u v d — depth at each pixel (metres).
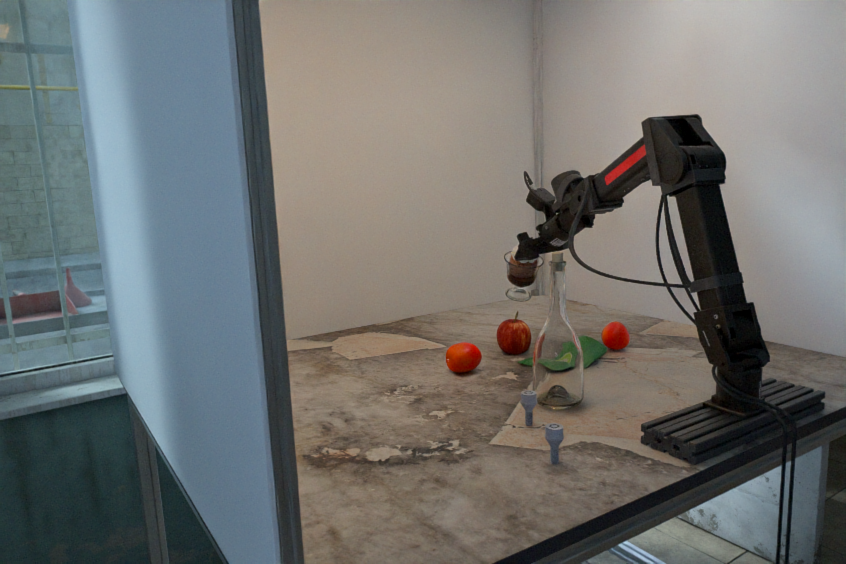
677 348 1.397
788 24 1.300
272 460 0.532
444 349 1.463
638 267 1.692
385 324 1.716
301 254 1.590
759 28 1.349
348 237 1.651
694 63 1.483
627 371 1.262
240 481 0.607
